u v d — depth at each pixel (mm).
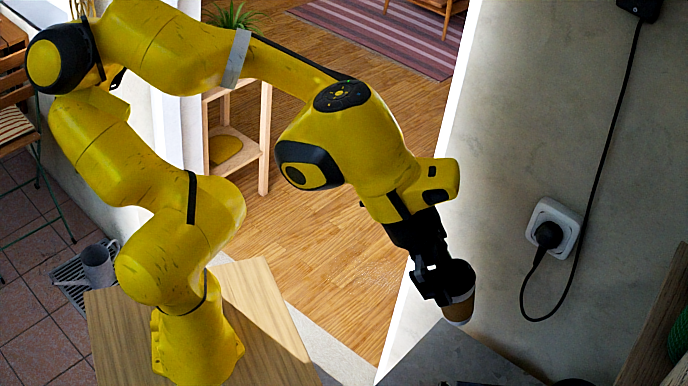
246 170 2703
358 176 740
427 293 820
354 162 721
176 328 958
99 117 827
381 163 721
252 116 3034
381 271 2334
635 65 700
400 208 751
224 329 1051
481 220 1001
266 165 2485
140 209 1956
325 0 4296
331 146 724
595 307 917
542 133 847
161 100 1713
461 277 864
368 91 706
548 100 815
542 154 863
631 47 692
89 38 740
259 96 3186
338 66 3533
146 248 799
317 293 2213
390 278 2311
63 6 1913
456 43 3983
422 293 814
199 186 887
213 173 2293
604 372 960
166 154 1847
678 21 630
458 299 866
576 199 857
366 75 3487
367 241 2450
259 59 822
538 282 977
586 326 946
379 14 4200
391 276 2320
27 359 1789
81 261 2004
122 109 859
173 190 868
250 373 1103
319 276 2278
